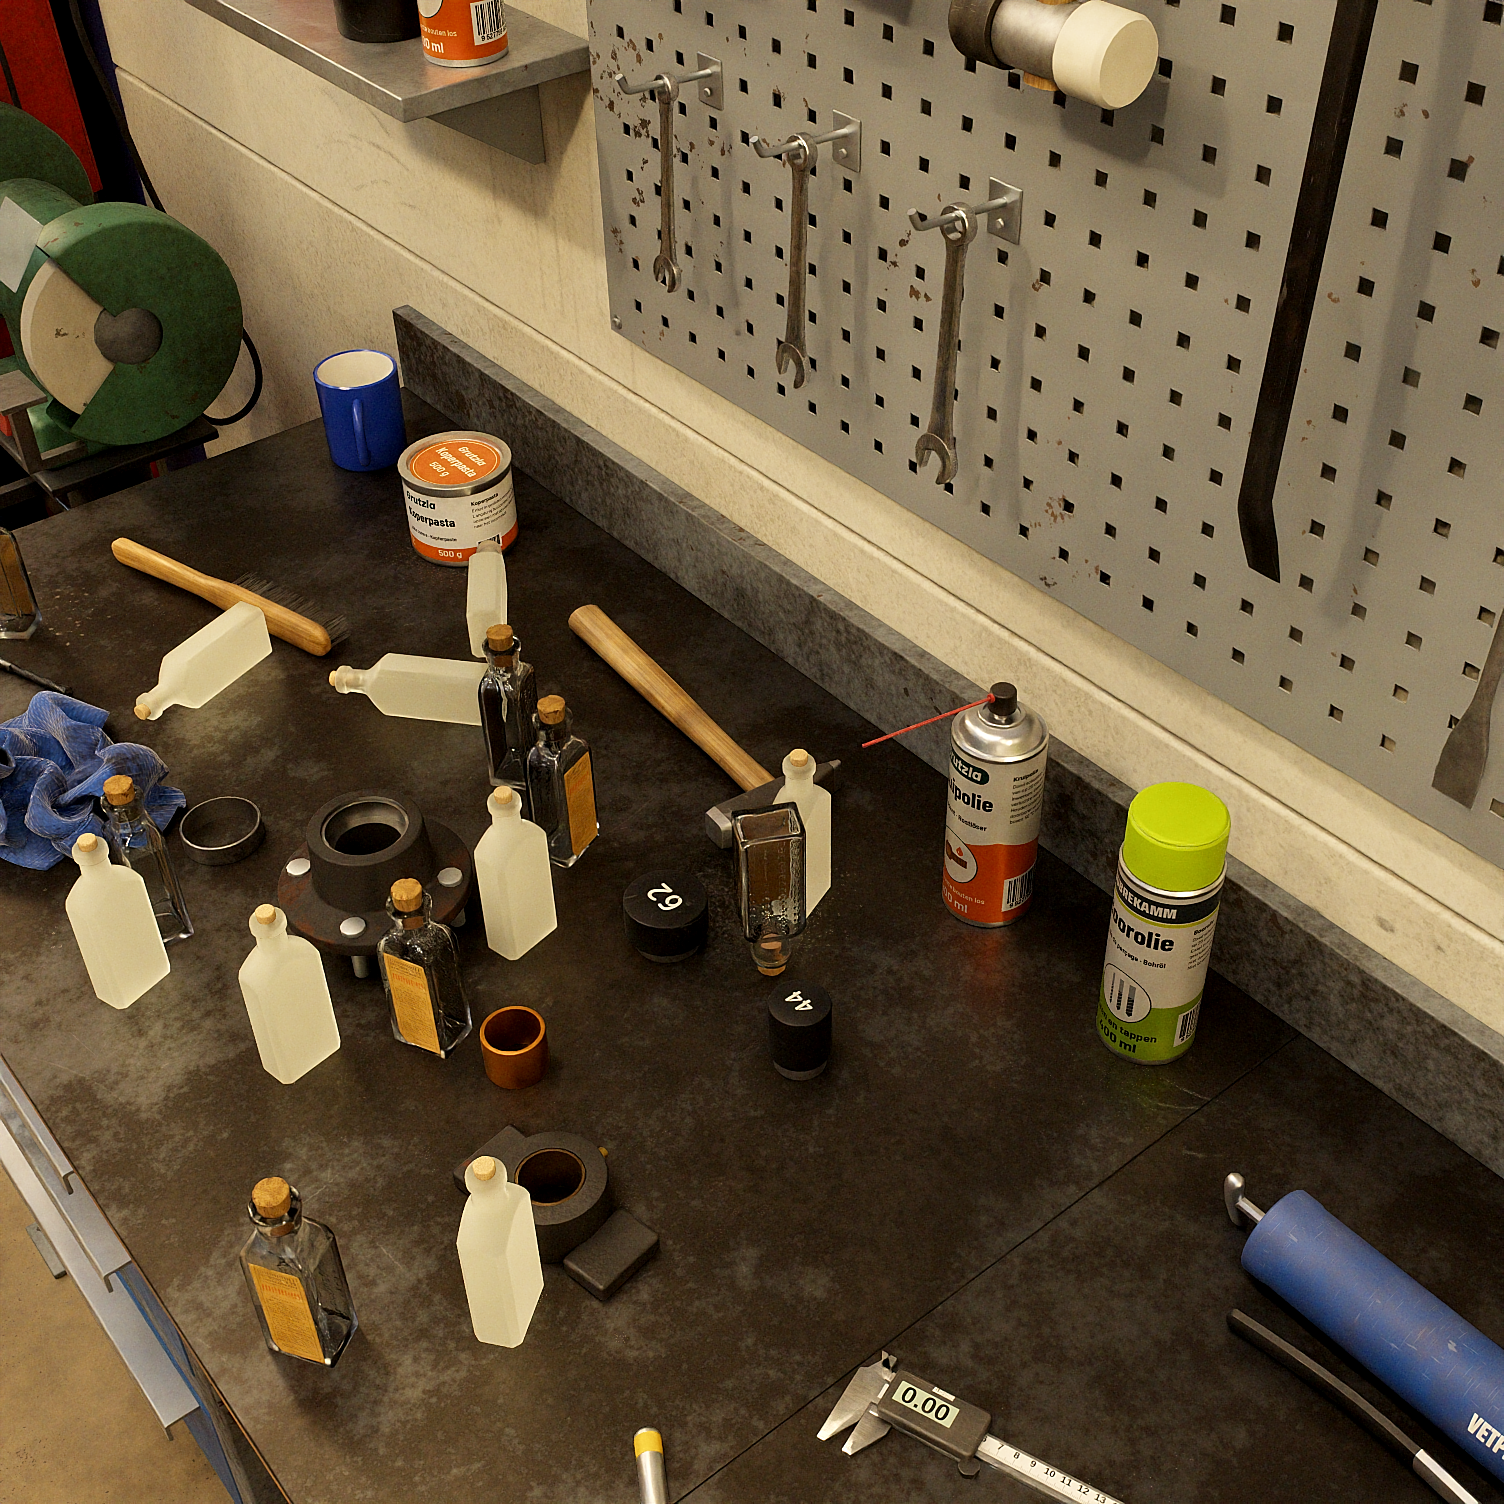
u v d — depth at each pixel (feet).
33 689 5.298
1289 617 3.734
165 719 5.179
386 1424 3.517
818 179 4.333
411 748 5.059
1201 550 3.851
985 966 4.392
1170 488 3.847
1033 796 4.261
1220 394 3.633
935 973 4.378
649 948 4.371
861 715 5.121
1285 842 4.095
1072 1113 4.051
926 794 4.868
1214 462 3.720
